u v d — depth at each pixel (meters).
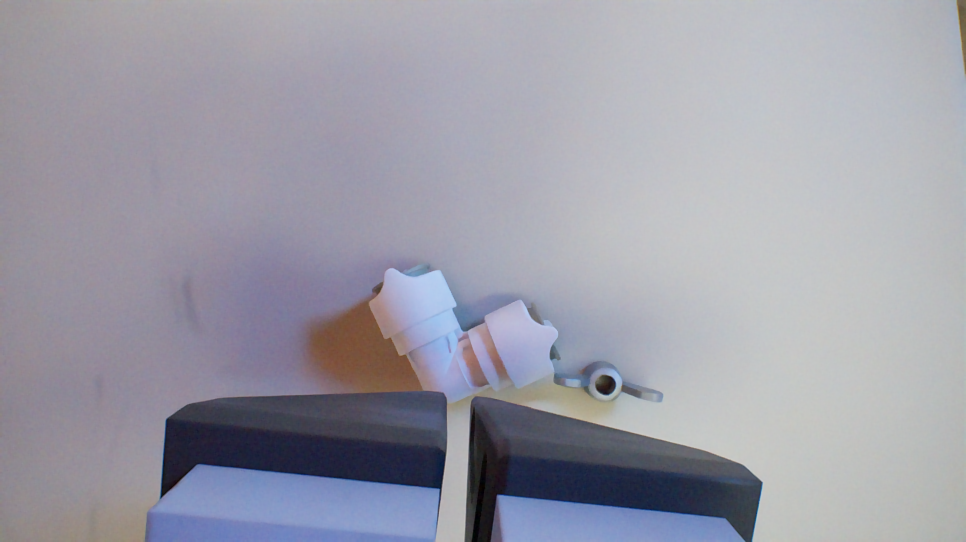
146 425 0.183
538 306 0.177
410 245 0.179
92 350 0.185
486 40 0.179
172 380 0.183
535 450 0.053
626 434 0.072
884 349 0.171
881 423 0.170
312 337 0.181
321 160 0.182
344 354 0.180
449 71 0.180
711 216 0.174
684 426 0.173
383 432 0.053
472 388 0.159
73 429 0.184
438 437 0.053
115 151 0.186
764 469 0.172
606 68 0.177
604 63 0.177
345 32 0.182
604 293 0.176
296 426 0.052
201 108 0.184
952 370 0.169
